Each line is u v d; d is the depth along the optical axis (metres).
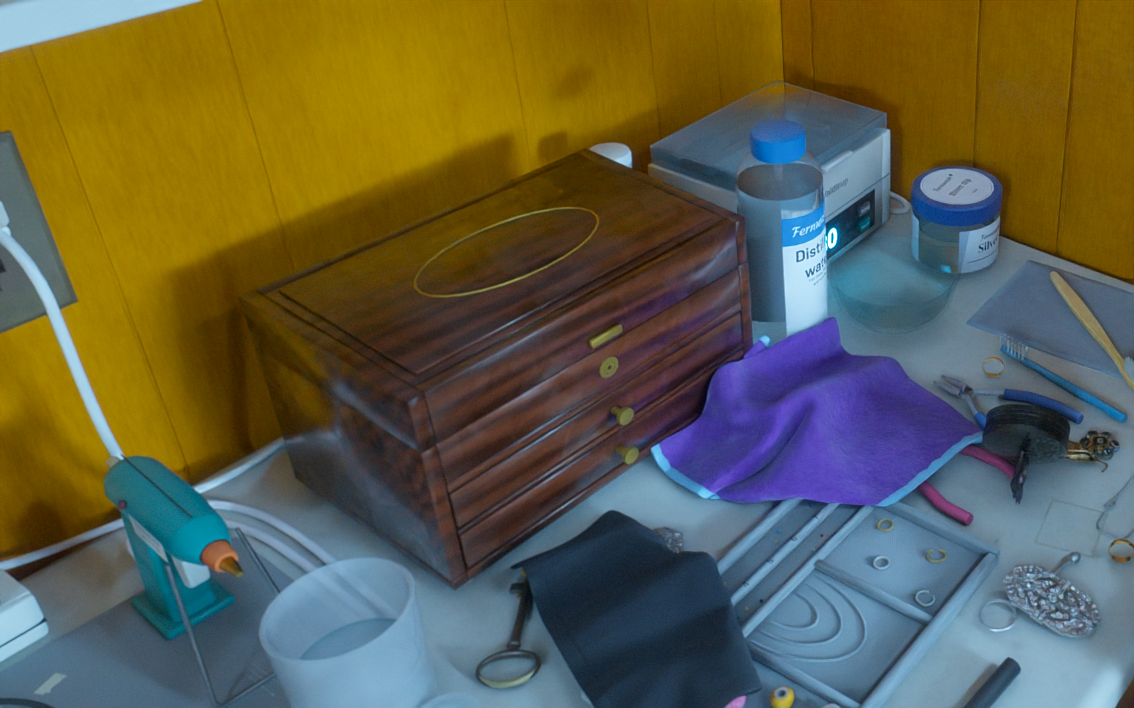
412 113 0.893
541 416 0.759
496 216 0.837
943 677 0.727
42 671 0.680
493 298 0.755
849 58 1.204
